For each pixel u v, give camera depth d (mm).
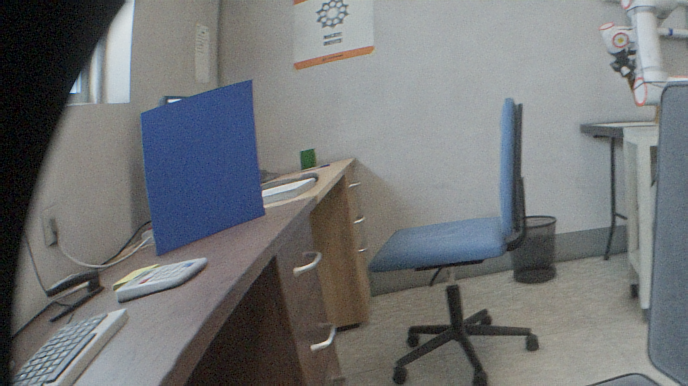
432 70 2329
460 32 2291
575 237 2977
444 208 2651
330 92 2176
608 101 2718
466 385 1812
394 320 2368
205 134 820
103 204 939
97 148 860
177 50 1321
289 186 1275
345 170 1875
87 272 598
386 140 2394
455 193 2641
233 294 522
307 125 2199
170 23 1189
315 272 1177
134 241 1161
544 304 2440
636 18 1824
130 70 969
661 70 1864
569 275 2787
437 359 1995
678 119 678
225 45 1814
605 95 2698
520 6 2332
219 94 811
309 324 1032
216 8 1657
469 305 2478
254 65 1940
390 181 2488
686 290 736
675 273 750
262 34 1883
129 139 1061
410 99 2352
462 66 2375
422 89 2353
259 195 972
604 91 2686
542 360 1954
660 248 772
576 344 2060
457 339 1910
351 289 2219
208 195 874
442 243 1656
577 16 2454
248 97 869
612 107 2740
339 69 2143
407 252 1614
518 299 2512
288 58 2005
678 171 695
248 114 884
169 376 328
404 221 2599
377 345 2135
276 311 846
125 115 1003
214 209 895
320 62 2085
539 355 1990
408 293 2687
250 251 675
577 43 2522
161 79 1231
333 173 1677
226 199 911
